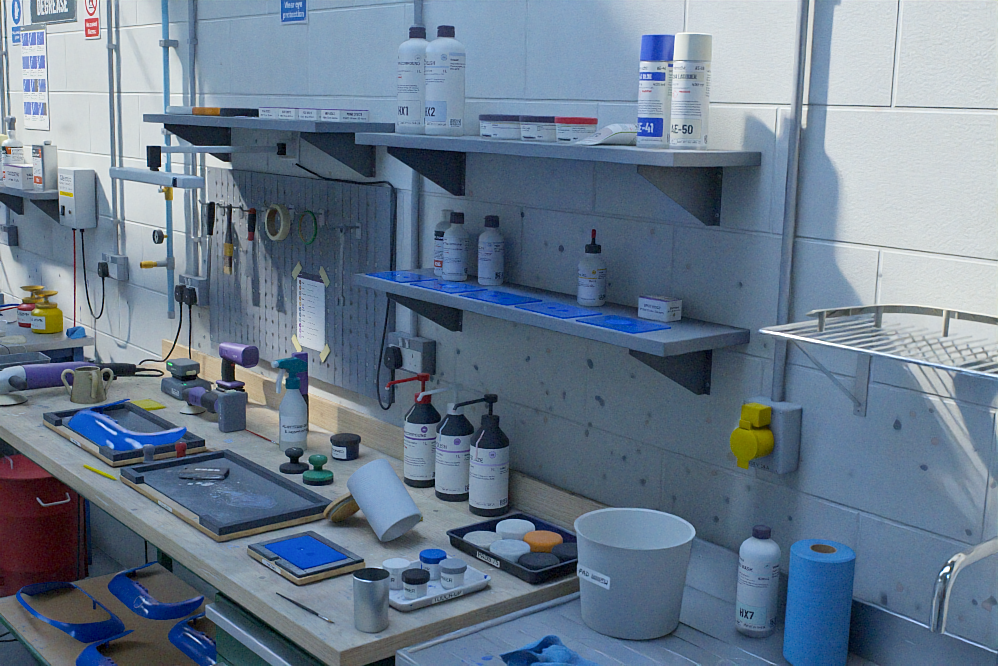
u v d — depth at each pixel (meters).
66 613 3.728
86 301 4.681
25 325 4.646
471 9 2.708
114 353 4.512
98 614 3.729
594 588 2.067
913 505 1.962
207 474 2.778
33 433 3.196
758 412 2.076
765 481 2.194
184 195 3.924
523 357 2.685
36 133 4.936
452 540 2.449
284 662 2.128
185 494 2.676
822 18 2.006
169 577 4.035
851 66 1.972
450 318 2.834
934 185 1.879
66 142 4.686
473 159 2.754
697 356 2.254
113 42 4.249
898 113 1.915
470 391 2.846
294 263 3.380
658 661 1.981
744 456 2.094
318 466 2.842
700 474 2.314
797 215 2.084
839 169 2.009
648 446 2.414
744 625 2.088
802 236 2.080
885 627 1.974
